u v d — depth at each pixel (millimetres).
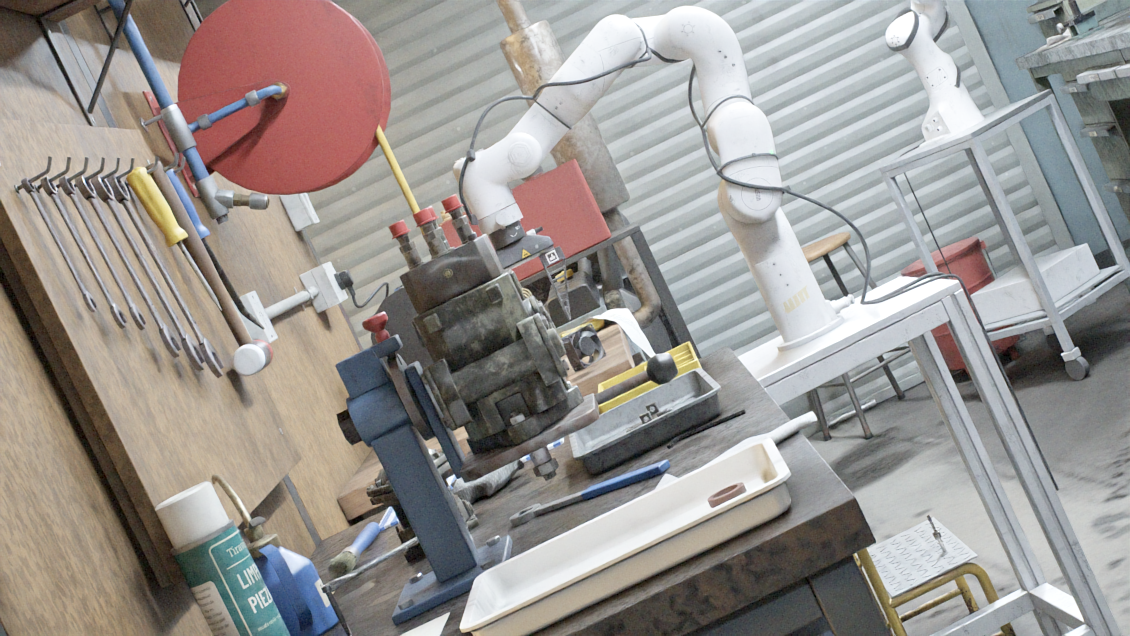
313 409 3242
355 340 4040
